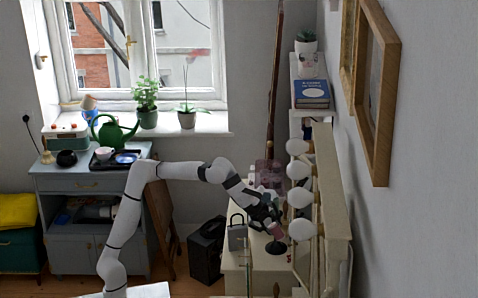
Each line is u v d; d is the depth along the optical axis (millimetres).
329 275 1432
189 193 3897
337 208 1429
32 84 3534
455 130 719
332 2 2097
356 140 1617
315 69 2445
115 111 3919
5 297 3617
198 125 3701
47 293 3638
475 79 647
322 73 2514
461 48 696
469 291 668
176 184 3870
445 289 763
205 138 3709
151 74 3831
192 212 3963
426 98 858
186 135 3623
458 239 707
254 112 3549
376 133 1116
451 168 735
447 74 753
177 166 2303
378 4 1251
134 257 3570
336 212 1414
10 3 3320
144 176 2319
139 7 3610
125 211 2349
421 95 888
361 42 1376
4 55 3460
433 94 820
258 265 2484
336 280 1430
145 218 3500
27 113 3612
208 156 3766
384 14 1184
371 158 1212
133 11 3623
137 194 2335
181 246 4013
